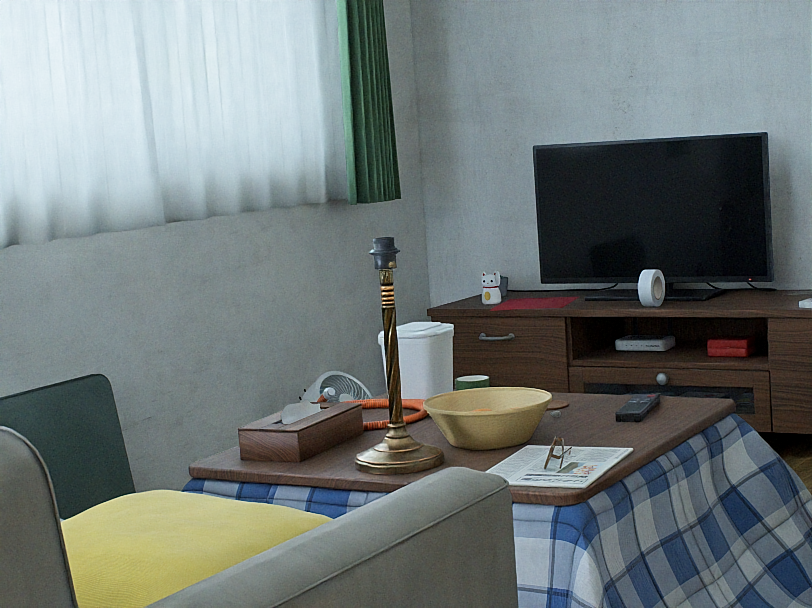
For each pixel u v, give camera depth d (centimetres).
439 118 508.9
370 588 170.3
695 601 269.4
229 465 283.5
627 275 460.8
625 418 297.5
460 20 500.0
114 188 374.8
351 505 267.0
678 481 278.5
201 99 410.0
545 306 455.3
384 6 494.9
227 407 424.7
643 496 266.8
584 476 253.9
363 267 484.3
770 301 432.2
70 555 181.7
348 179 454.2
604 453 269.5
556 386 452.4
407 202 507.3
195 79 401.2
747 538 295.5
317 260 462.4
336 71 457.6
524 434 282.3
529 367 456.1
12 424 343.6
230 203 414.7
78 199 363.3
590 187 462.9
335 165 460.9
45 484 146.6
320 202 450.5
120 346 387.2
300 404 292.8
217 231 420.9
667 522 272.5
